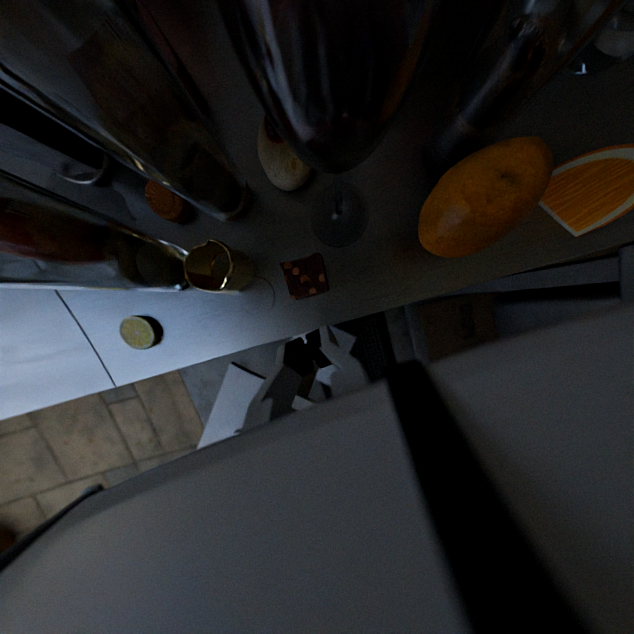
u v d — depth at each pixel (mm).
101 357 244
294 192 184
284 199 186
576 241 169
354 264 190
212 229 200
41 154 178
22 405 265
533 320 337
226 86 176
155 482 53
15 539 1656
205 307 217
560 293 299
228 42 171
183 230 203
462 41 155
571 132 158
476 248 121
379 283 191
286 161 163
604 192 150
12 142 168
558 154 160
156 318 226
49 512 1601
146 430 1413
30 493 1582
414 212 176
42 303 236
